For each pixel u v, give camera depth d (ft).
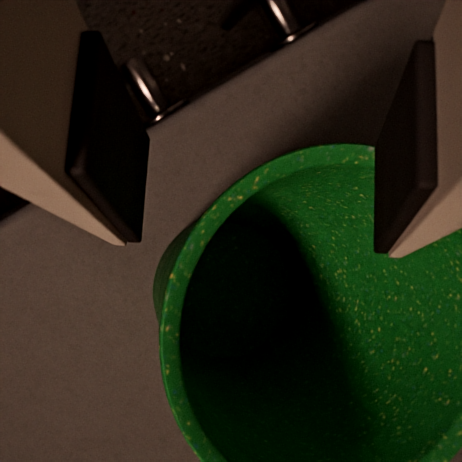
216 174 0.889
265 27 3.996
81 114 0.237
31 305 0.837
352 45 0.931
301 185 0.650
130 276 0.865
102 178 0.256
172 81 3.872
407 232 0.280
